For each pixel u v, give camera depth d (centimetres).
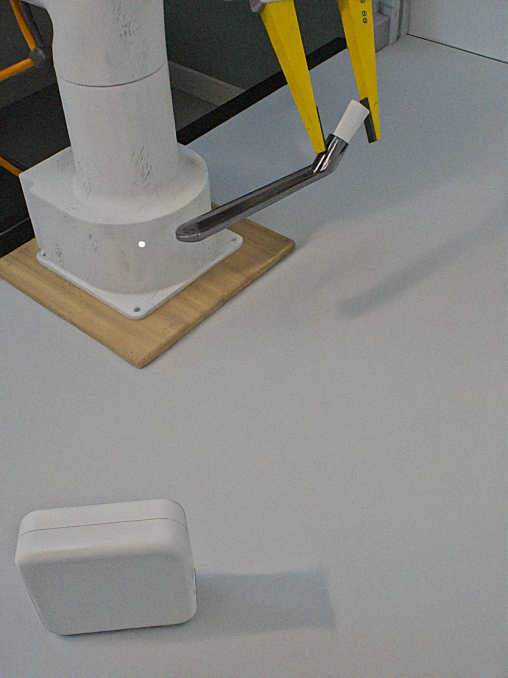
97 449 55.9
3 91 236.6
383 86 91.4
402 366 60.2
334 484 52.9
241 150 82.9
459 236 71.1
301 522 51.0
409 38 100.0
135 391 59.6
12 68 58.7
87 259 63.9
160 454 55.3
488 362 60.1
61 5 51.5
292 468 54.0
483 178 77.4
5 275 68.6
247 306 65.7
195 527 51.0
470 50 96.5
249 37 212.2
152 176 60.8
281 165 80.6
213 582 48.3
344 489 52.6
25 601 47.9
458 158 80.1
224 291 65.8
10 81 236.9
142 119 57.4
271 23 56.8
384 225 72.8
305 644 45.3
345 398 58.2
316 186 77.6
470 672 43.7
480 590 47.1
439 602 46.7
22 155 219.2
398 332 62.8
